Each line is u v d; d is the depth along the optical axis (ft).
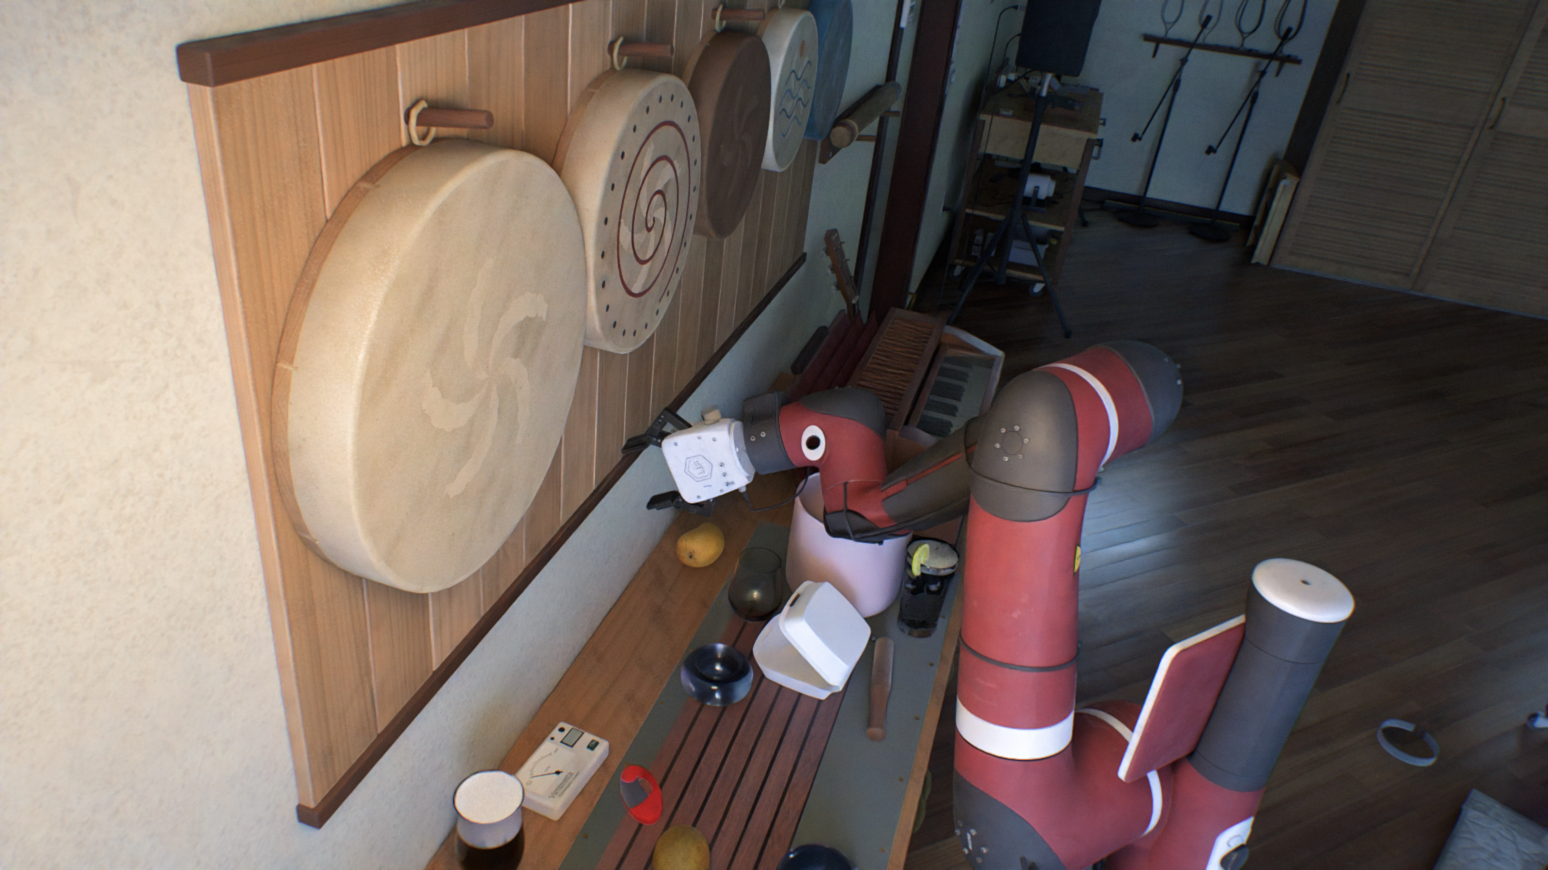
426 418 2.848
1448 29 18.053
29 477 2.047
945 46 13.424
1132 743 3.167
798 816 4.608
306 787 3.176
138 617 2.411
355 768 3.359
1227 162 22.021
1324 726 9.325
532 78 3.414
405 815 3.955
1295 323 17.907
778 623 5.532
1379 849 8.182
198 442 2.459
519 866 4.267
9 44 1.803
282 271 2.504
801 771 4.830
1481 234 19.178
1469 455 14.242
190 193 2.258
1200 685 3.126
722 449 4.587
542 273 3.298
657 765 4.775
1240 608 10.714
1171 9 21.098
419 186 2.660
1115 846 3.394
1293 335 17.412
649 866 4.313
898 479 3.970
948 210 17.297
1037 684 3.048
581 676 5.234
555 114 3.623
